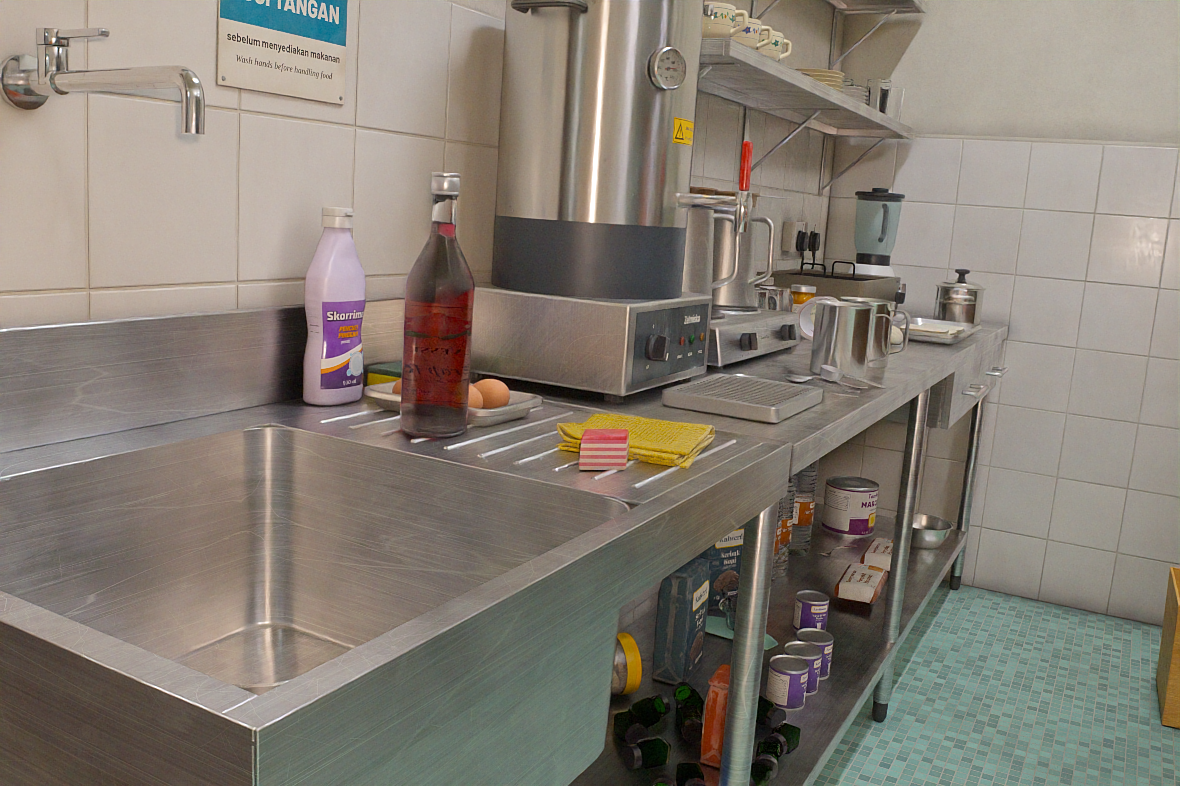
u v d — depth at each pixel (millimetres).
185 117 830
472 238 1623
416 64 1443
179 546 1072
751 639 1236
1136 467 2993
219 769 509
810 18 2940
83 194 1019
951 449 3247
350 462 1114
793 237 2948
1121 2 2864
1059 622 3003
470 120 1573
